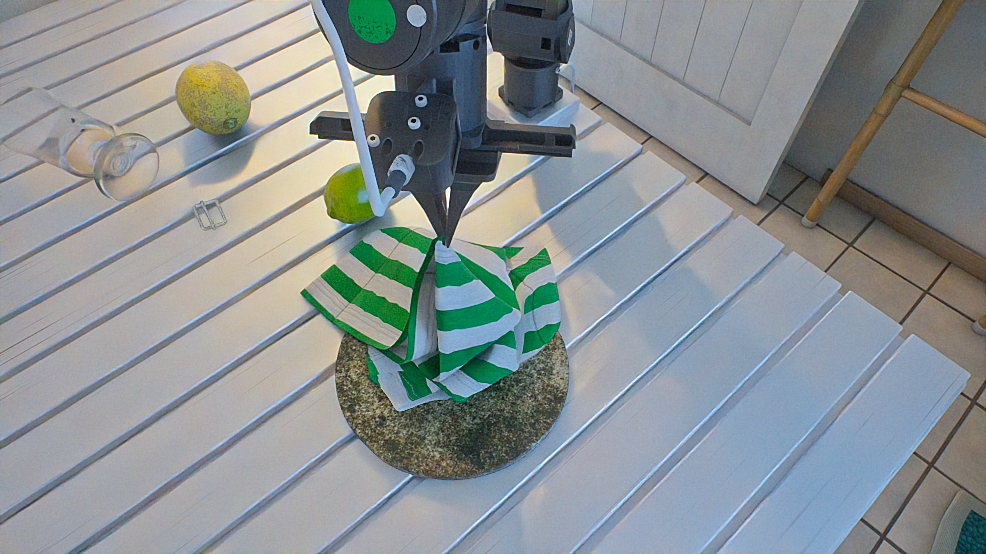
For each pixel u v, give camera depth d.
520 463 0.496
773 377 0.535
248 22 0.834
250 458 0.502
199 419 0.521
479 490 0.485
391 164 0.310
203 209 0.645
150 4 0.861
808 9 1.272
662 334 0.560
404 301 0.543
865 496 0.478
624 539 0.463
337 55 0.278
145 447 0.508
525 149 0.403
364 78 0.771
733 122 1.579
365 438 0.498
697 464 0.494
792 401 0.522
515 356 0.516
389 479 0.491
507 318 0.504
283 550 0.462
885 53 1.410
